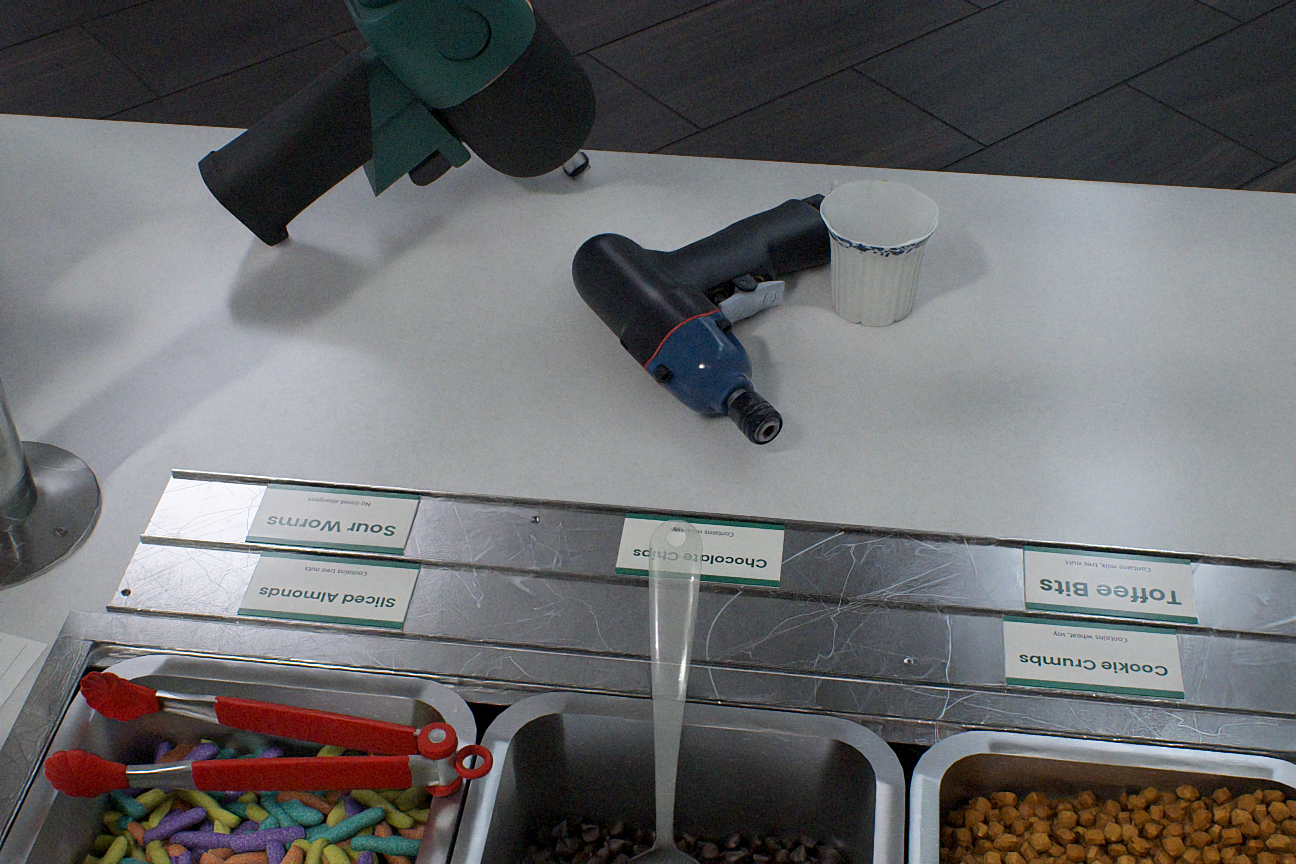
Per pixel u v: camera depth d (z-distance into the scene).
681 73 2.868
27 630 0.794
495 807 0.723
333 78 0.966
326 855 0.735
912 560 0.819
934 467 0.868
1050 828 0.733
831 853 0.767
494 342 0.944
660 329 0.884
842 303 0.949
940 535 0.828
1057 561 0.815
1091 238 1.009
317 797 0.763
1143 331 0.945
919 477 0.862
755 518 0.837
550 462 0.873
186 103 2.814
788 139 2.718
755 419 0.852
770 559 0.818
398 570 0.815
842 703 0.756
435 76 0.943
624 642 0.783
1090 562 0.815
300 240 1.015
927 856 0.700
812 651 0.778
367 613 0.795
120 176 1.066
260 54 2.927
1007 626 0.786
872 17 2.999
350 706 0.771
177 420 0.899
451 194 1.048
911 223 0.948
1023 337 0.942
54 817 0.725
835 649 0.779
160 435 0.891
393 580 0.810
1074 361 0.927
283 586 0.808
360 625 0.791
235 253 1.006
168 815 0.767
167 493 0.857
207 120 2.776
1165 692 0.757
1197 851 0.710
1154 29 2.960
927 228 0.933
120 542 0.834
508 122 0.978
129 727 0.783
